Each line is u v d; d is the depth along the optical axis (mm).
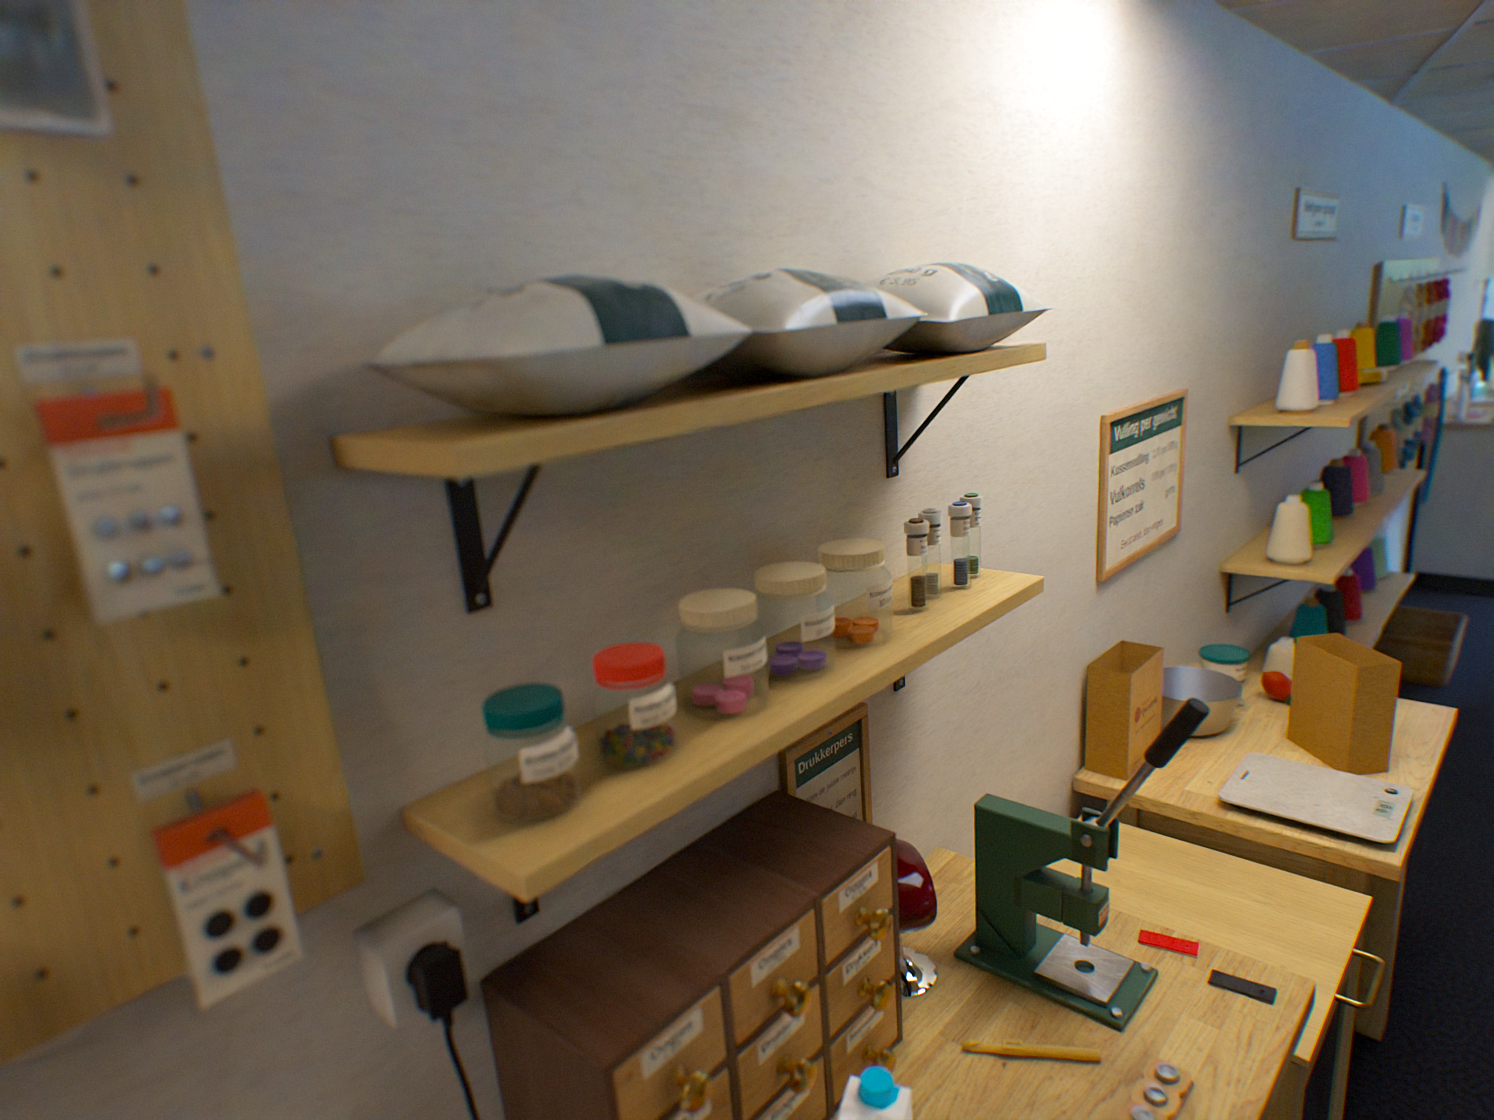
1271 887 1550
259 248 639
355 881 716
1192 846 1679
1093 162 1597
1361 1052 2156
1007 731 1623
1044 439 1589
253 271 638
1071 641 1786
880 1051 1019
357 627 724
